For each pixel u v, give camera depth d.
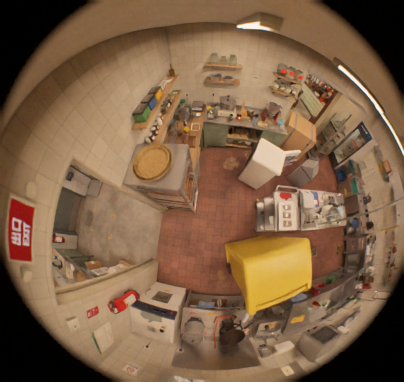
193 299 1.630
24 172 0.156
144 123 1.086
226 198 2.522
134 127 1.074
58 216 1.677
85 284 0.533
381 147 0.907
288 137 2.420
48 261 0.233
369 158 1.440
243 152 2.933
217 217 2.385
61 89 0.246
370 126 1.159
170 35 1.009
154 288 1.560
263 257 0.973
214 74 1.729
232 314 1.133
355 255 1.310
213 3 0.122
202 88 2.060
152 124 1.509
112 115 0.777
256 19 0.197
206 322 1.087
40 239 0.225
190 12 0.247
